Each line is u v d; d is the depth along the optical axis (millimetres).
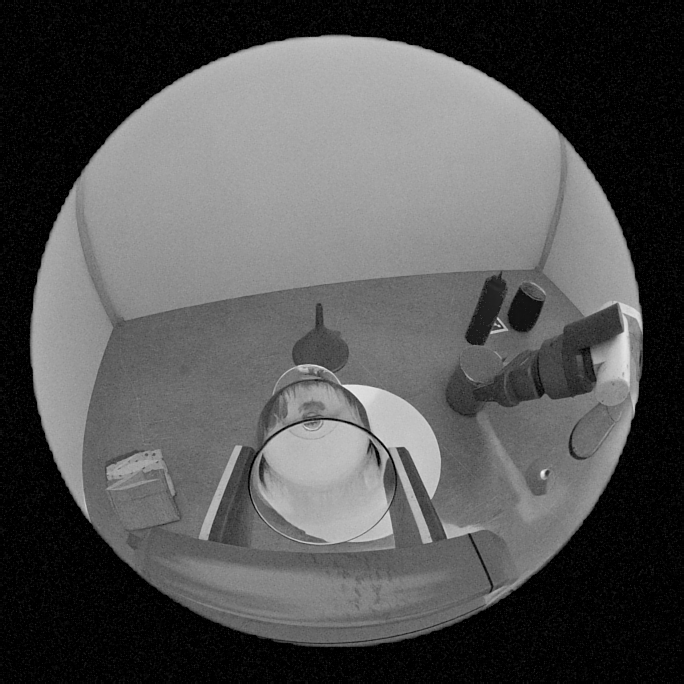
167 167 448
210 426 470
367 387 513
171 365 564
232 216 581
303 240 671
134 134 343
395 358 595
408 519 84
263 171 528
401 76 405
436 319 686
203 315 682
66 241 367
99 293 563
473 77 379
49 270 303
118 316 651
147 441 432
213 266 653
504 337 647
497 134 531
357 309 704
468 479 405
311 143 508
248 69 332
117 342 608
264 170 527
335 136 506
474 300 751
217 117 407
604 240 543
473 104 462
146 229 528
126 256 550
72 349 425
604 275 596
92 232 462
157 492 347
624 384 169
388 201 646
